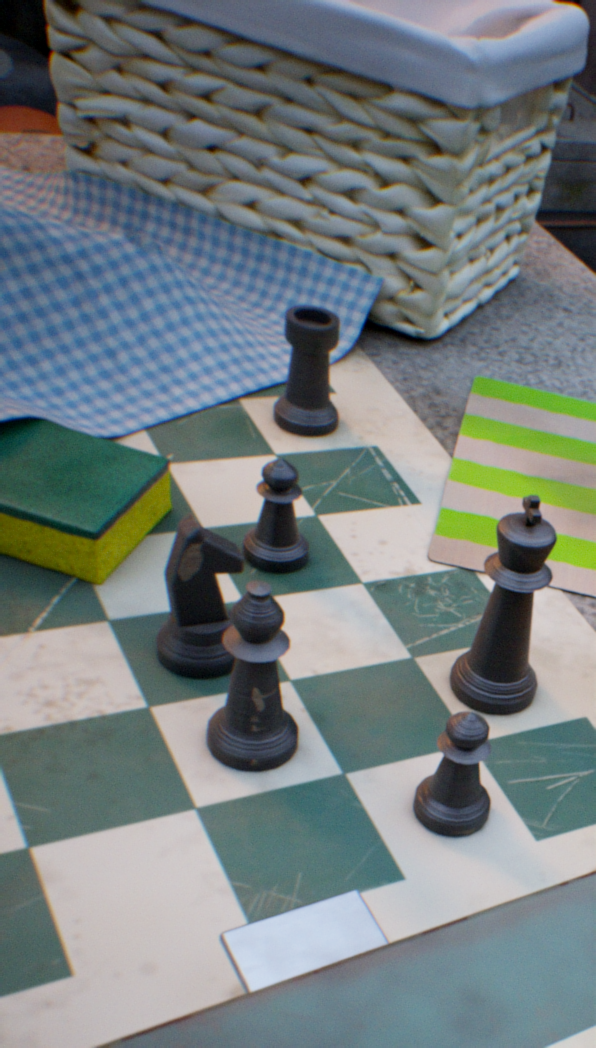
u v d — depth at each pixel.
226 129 0.577
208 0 0.534
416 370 0.597
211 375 0.536
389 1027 0.236
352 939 0.254
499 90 0.544
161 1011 0.308
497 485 0.533
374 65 0.529
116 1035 0.301
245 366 0.549
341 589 0.454
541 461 0.558
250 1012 0.231
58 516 0.409
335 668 0.420
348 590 0.455
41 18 2.555
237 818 0.361
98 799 0.354
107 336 0.518
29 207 0.626
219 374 0.538
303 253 0.599
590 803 0.401
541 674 0.445
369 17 0.517
